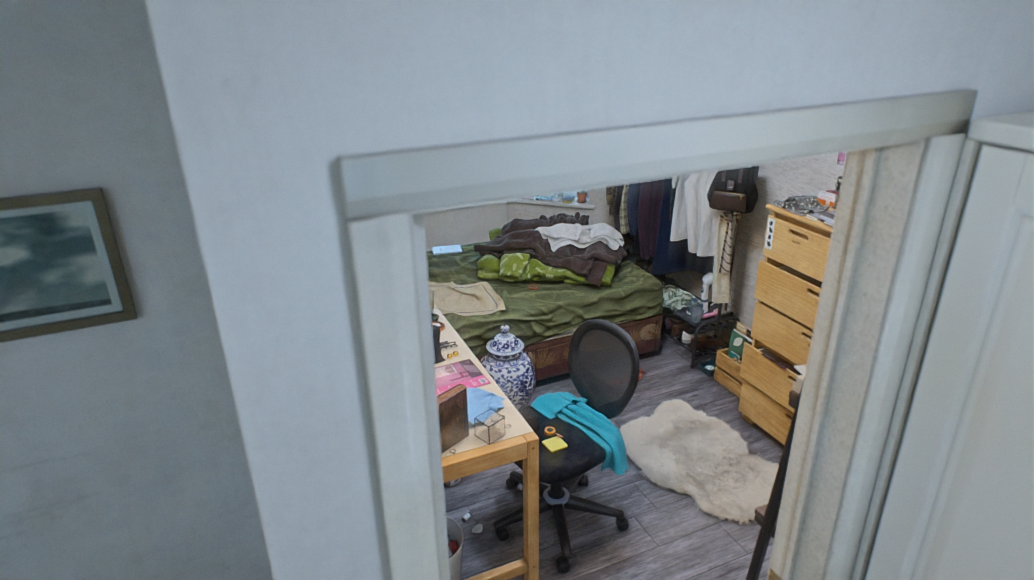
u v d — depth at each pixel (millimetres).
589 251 4215
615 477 3294
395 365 729
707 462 3323
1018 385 977
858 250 1105
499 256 4219
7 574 1648
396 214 672
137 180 1447
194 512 1793
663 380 4090
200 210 606
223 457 1768
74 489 1638
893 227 1041
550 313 3834
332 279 681
